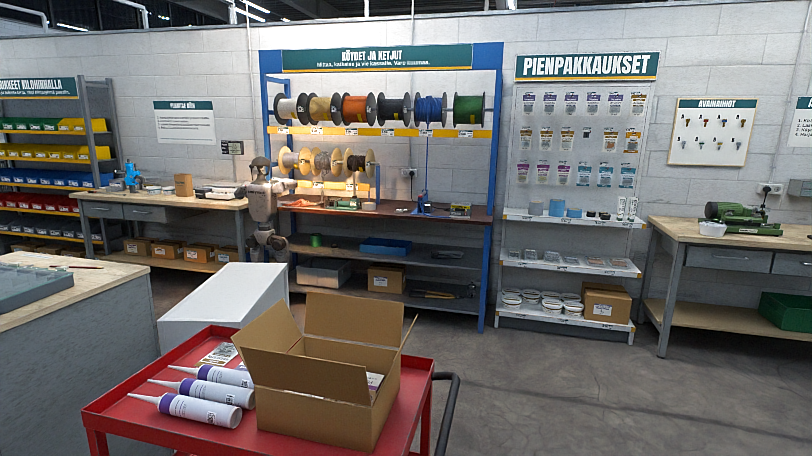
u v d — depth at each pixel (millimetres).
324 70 3292
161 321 1763
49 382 1359
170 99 4211
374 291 3656
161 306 3677
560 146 3215
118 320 1589
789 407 2461
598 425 2291
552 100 3154
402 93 3605
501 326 3385
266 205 3131
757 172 3073
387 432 1041
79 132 4170
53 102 4581
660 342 2942
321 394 965
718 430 2266
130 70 4255
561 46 3214
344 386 926
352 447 982
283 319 1206
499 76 2979
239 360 1345
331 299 1238
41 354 1329
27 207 4615
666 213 3289
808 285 3152
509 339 3196
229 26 3862
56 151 4434
